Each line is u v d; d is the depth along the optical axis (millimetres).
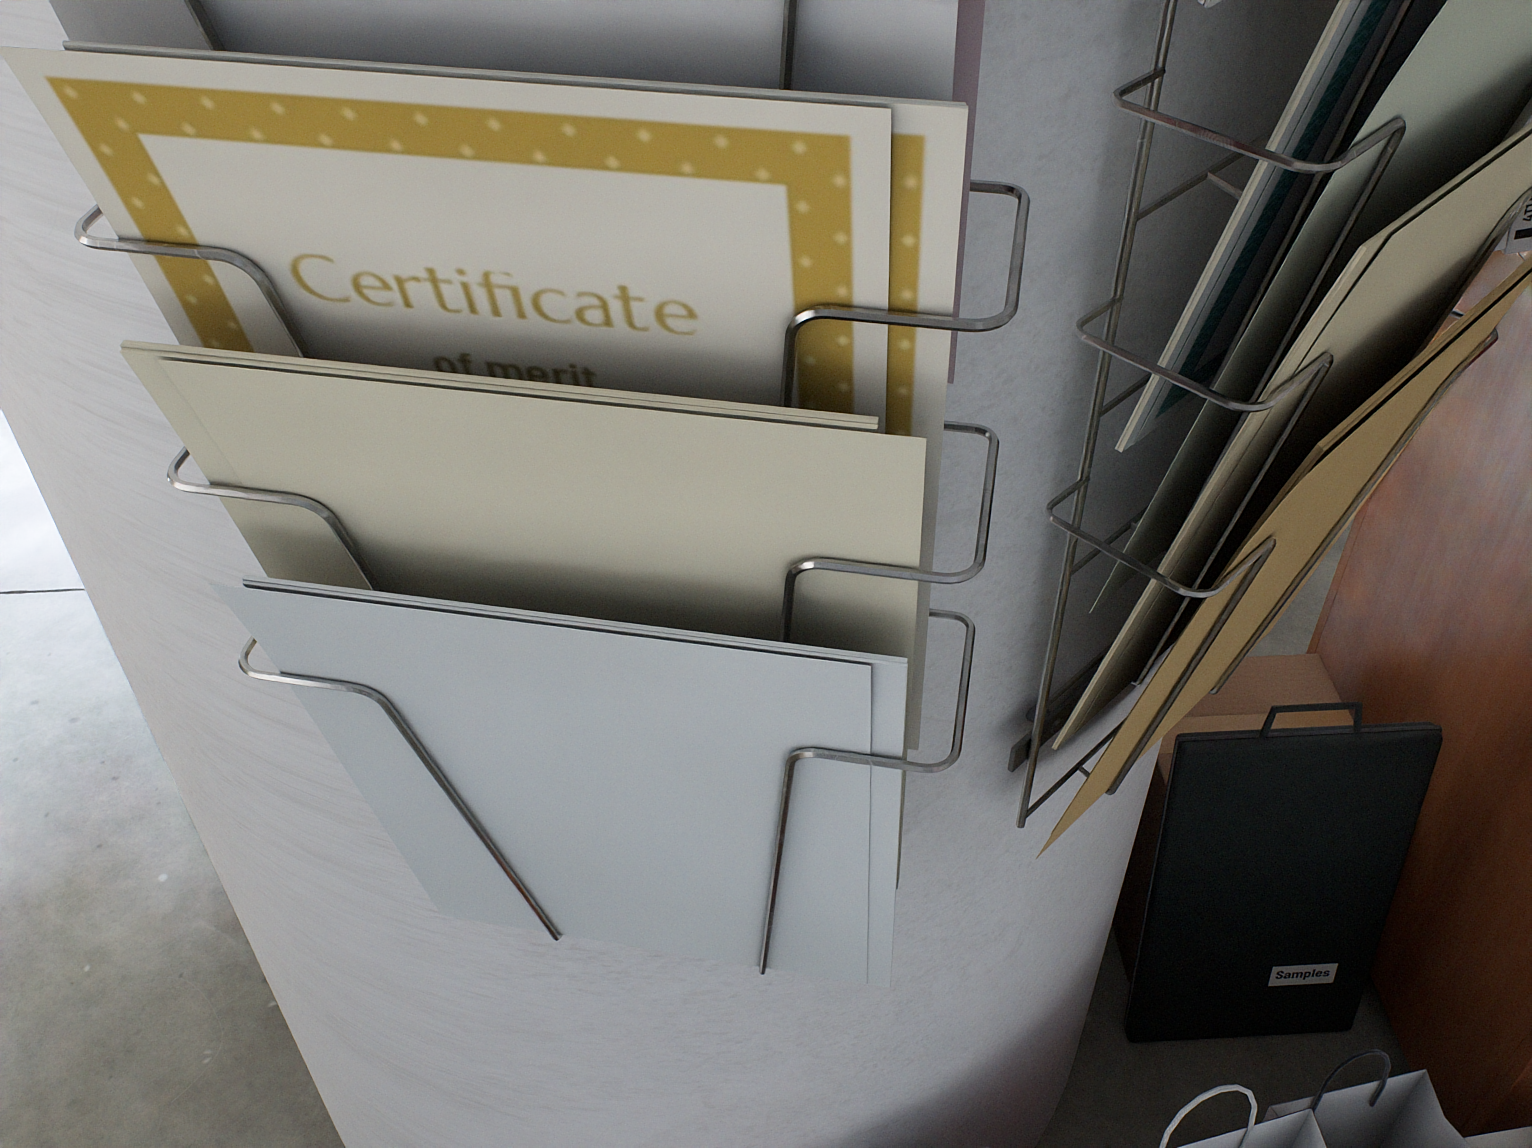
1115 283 607
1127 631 686
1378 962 1511
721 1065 989
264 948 1120
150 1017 1568
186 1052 1537
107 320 629
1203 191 653
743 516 473
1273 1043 1533
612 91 363
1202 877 1392
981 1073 1159
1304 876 1399
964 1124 1207
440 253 429
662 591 524
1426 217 529
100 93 397
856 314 414
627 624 504
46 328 664
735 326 433
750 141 370
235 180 418
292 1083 1509
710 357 447
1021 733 852
